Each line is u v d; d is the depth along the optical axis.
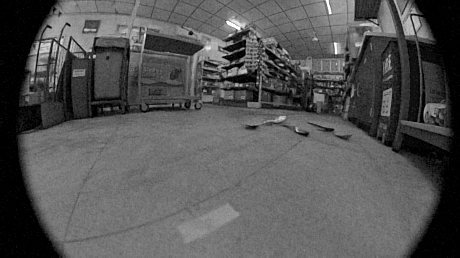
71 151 0.140
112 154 0.191
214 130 0.480
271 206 0.123
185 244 0.070
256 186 0.163
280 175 0.190
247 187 0.160
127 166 0.166
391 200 0.072
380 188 0.106
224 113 1.157
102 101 0.683
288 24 3.013
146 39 0.904
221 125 0.585
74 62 0.399
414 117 0.178
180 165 0.204
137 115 0.813
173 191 0.136
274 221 0.101
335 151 0.290
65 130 0.252
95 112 0.787
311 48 4.292
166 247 0.062
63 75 0.347
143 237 0.064
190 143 0.319
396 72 0.222
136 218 0.081
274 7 2.327
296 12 2.324
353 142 0.377
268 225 0.097
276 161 0.242
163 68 1.454
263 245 0.075
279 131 0.523
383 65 0.325
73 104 0.485
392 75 0.249
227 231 0.090
